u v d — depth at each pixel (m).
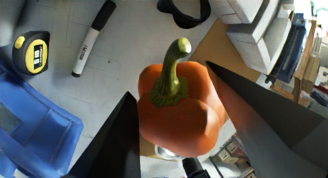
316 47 0.596
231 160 1.099
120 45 0.176
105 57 0.177
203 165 1.045
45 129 0.122
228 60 0.233
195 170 0.275
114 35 0.168
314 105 1.223
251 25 0.152
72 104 0.190
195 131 0.052
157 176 0.364
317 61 0.562
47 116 0.143
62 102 0.183
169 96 0.070
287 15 0.235
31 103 0.129
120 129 0.055
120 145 0.051
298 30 0.191
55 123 0.147
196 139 0.053
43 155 0.089
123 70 0.192
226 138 0.363
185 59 0.210
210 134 0.056
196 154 0.064
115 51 0.178
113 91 0.202
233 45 0.223
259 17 0.141
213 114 0.061
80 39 0.156
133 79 0.202
